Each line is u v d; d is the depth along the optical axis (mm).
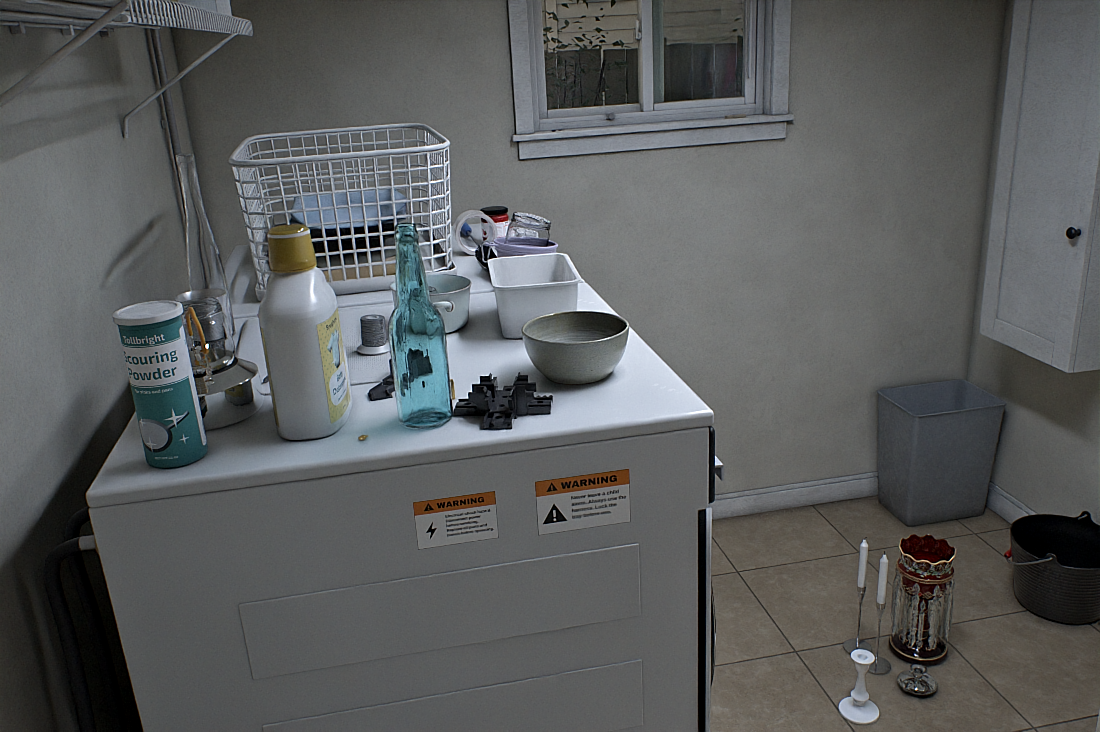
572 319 1351
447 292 1591
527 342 1254
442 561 1145
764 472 3548
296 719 1176
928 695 2577
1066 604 2799
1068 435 3081
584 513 1161
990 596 2996
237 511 1071
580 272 3147
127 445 1151
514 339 1469
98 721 1444
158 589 1084
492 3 2816
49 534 1337
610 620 1218
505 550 1157
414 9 2779
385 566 1131
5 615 1165
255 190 2101
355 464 1081
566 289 1441
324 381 1119
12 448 1244
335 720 1186
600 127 3016
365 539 1115
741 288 3281
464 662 1198
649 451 1151
